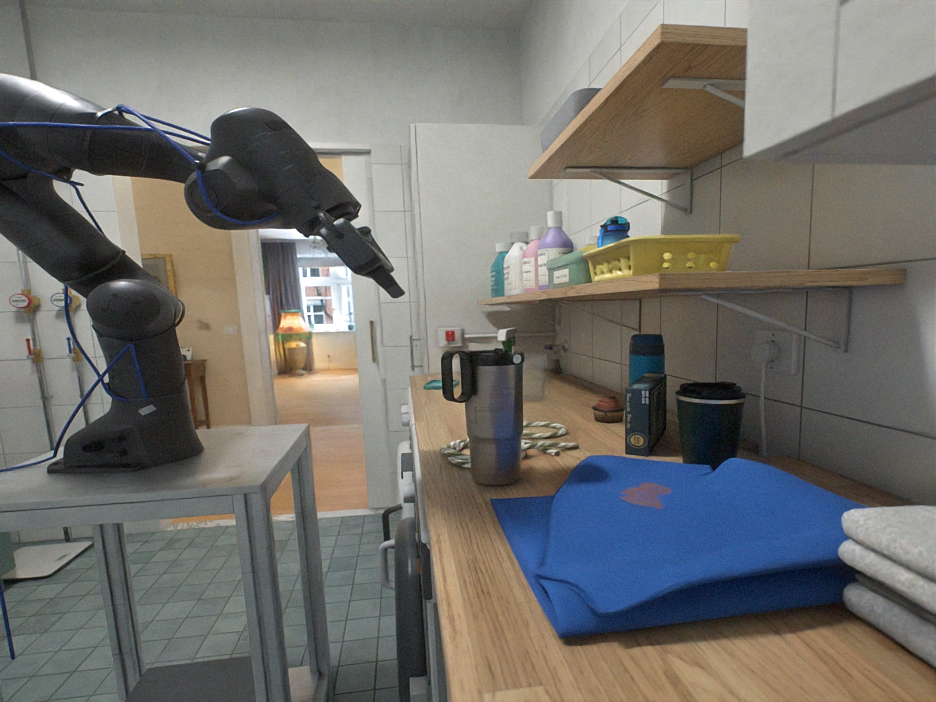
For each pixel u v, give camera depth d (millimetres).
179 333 3619
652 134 753
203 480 732
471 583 421
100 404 2074
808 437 713
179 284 3575
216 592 1684
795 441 738
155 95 1959
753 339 813
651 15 1059
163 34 1935
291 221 585
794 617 364
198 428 3486
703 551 430
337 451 3362
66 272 766
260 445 920
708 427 669
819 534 401
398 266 2167
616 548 445
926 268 540
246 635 1453
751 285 535
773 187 749
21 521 671
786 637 343
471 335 1802
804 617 364
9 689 1264
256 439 966
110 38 1913
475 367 625
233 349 3685
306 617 1114
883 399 598
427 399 1302
